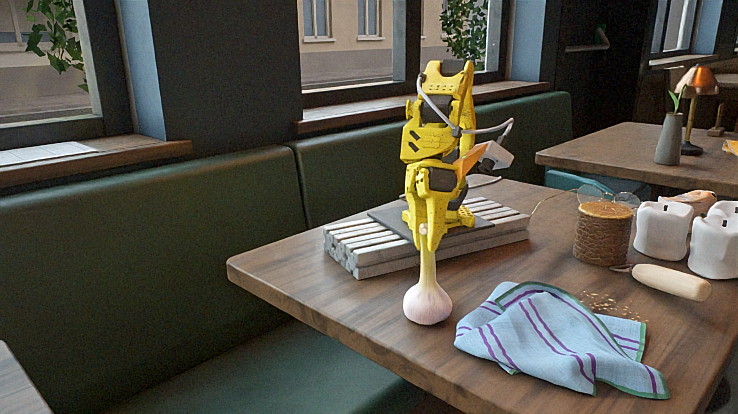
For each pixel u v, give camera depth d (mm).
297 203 1182
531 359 526
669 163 1320
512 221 845
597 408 483
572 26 2658
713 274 722
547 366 511
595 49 2690
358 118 1381
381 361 596
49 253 841
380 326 623
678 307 655
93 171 938
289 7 1192
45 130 1029
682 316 634
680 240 778
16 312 813
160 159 1022
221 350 1083
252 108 1179
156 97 1038
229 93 1130
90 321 889
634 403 489
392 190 1400
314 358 1058
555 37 2119
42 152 955
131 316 937
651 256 794
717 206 800
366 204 1335
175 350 1000
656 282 676
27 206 819
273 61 1192
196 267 1019
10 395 513
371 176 1342
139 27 1017
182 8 1019
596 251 770
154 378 985
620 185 1874
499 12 2080
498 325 582
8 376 541
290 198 1168
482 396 503
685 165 1322
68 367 869
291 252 836
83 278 878
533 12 2046
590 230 767
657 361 550
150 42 1000
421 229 600
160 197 963
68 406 878
